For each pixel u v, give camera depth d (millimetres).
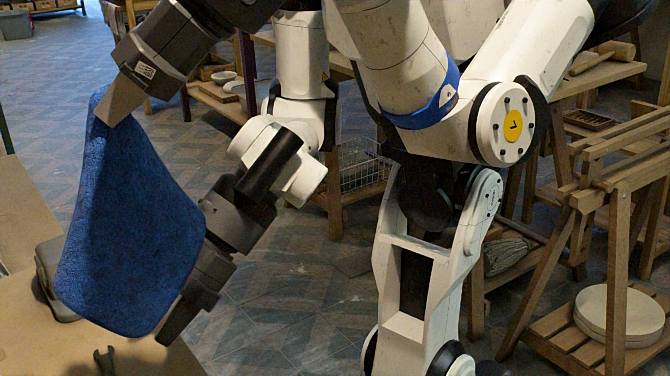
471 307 2100
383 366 1113
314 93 1029
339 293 2409
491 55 629
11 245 1256
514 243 2272
